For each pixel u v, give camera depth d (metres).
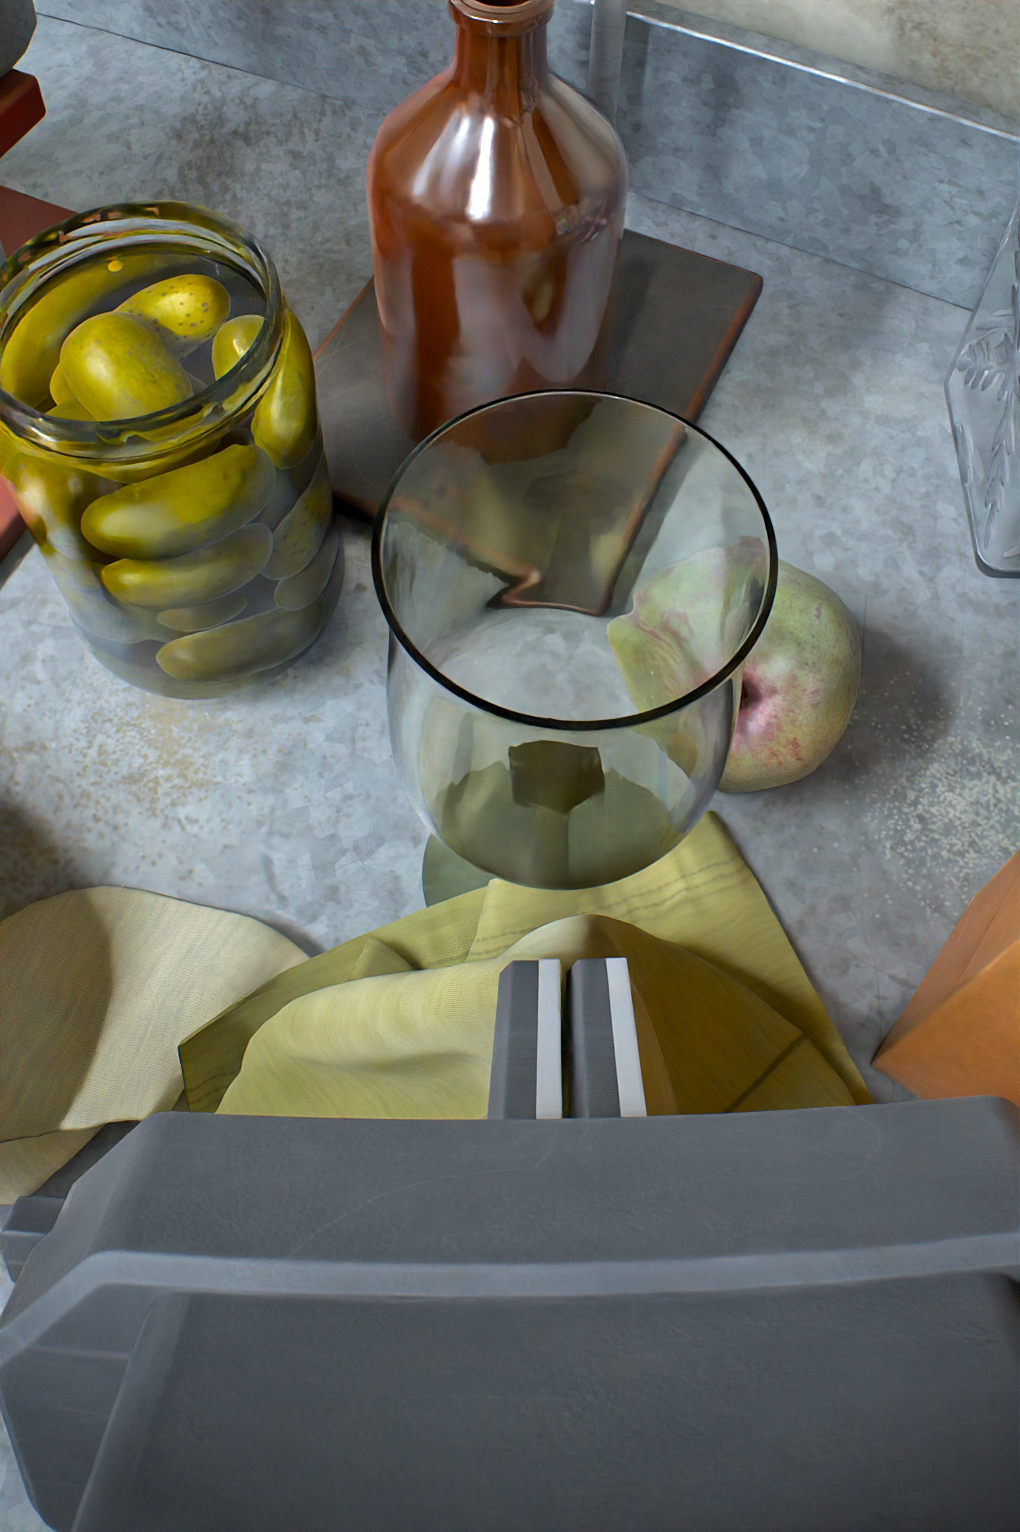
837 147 0.505
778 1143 0.125
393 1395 0.095
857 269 0.548
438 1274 0.107
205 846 0.382
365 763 0.403
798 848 0.399
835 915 0.387
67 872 0.373
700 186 0.547
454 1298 0.106
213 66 0.599
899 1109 0.130
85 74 0.591
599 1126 0.128
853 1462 0.088
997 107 0.482
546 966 0.190
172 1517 0.081
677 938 0.375
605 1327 0.104
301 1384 0.095
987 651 0.445
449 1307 0.105
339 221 0.542
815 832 0.402
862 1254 0.109
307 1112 0.323
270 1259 0.107
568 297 0.396
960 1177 0.119
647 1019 0.246
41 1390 0.107
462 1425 0.092
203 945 0.352
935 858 0.400
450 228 0.368
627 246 0.529
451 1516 0.083
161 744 0.400
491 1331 0.103
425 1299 0.106
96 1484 0.085
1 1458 0.276
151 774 0.394
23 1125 0.312
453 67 0.360
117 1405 0.094
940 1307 0.105
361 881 0.381
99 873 0.374
